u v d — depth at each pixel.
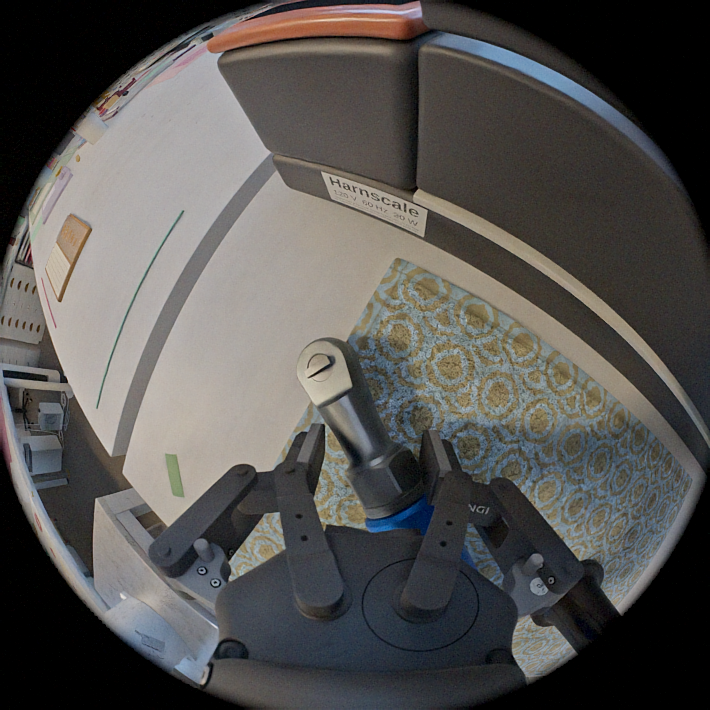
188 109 0.256
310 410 0.173
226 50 0.059
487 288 0.170
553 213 0.082
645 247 0.057
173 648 0.190
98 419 0.207
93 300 0.227
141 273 0.215
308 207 0.194
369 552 0.070
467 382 0.162
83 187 0.296
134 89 0.361
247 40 0.052
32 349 1.443
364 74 0.063
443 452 0.122
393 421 0.165
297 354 0.182
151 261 0.211
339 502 0.164
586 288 0.111
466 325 0.165
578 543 0.134
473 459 0.156
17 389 1.522
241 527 0.092
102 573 0.254
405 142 0.095
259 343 0.187
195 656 0.211
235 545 0.084
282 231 0.194
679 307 0.059
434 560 0.060
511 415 0.155
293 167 0.155
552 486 0.145
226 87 0.250
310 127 0.107
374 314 0.174
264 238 0.196
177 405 0.192
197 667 0.208
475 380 0.161
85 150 0.362
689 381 0.077
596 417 0.145
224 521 0.078
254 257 0.195
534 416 0.153
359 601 0.053
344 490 0.164
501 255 0.133
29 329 1.349
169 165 0.234
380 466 0.126
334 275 0.184
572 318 0.136
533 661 0.113
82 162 0.340
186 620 0.223
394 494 0.122
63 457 1.362
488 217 0.111
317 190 0.173
